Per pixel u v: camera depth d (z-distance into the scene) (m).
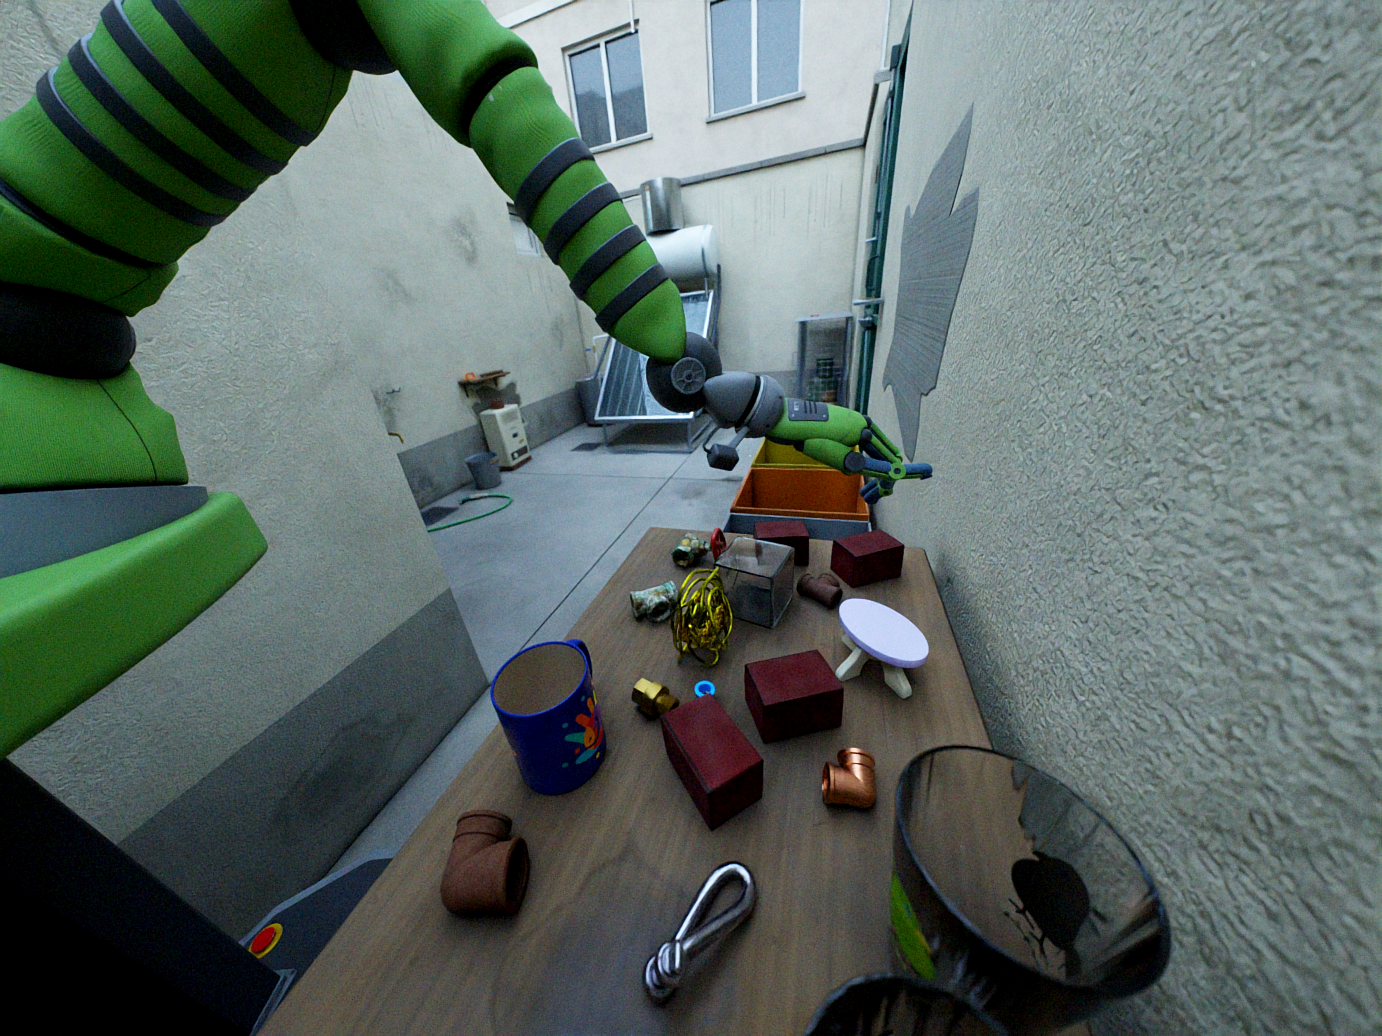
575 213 0.333
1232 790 0.181
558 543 2.515
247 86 0.293
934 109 0.890
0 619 0.264
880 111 2.555
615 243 0.344
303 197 2.414
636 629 0.541
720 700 0.431
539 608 1.961
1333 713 0.148
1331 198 0.159
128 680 0.734
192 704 0.812
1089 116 0.322
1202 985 0.188
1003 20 0.519
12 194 0.299
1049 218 0.372
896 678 0.411
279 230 0.892
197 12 0.270
